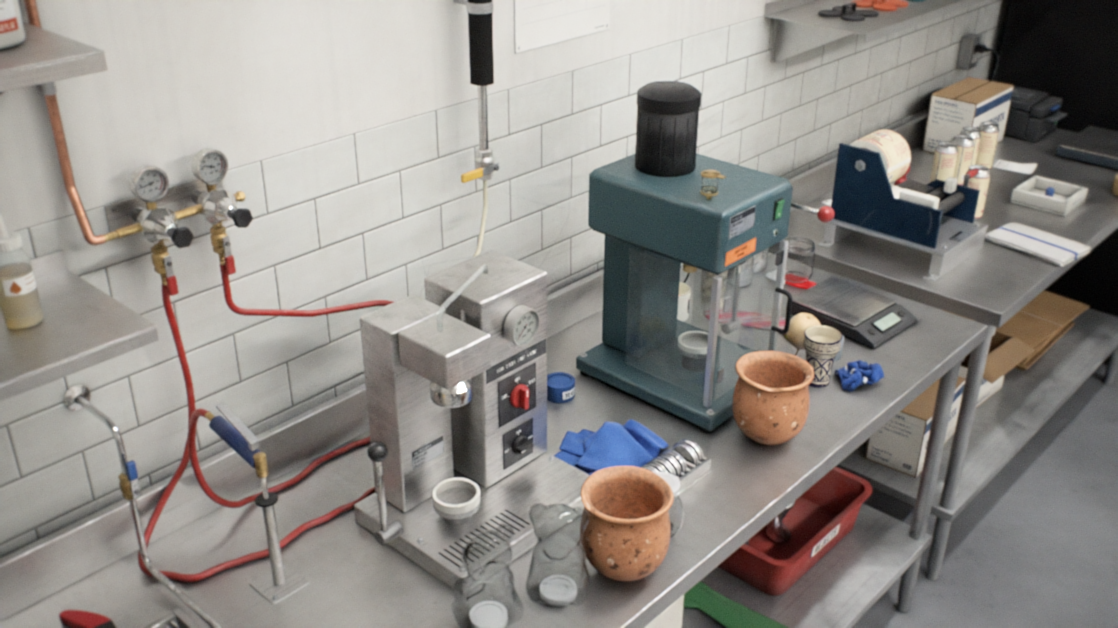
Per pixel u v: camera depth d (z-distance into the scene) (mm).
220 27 1725
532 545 1874
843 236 3063
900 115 3710
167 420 1888
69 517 1806
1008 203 3313
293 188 1929
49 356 1421
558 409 2273
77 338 1464
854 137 3505
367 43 1948
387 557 1857
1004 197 3357
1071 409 3950
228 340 1930
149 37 1643
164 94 1690
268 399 2042
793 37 2920
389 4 1957
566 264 2590
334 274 2064
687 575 1825
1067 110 3993
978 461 3213
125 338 1471
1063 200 3215
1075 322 3994
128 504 1825
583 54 2393
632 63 2531
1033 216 3222
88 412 1769
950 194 3007
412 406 1823
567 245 2569
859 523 2954
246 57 1776
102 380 1770
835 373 2386
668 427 2215
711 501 1999
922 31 3627
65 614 1707
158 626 1644
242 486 1997
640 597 1773
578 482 1982
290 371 2060
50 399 1712
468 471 1979
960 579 3140
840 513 2784
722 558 1907
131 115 1661
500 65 2214
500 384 1889
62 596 1768
